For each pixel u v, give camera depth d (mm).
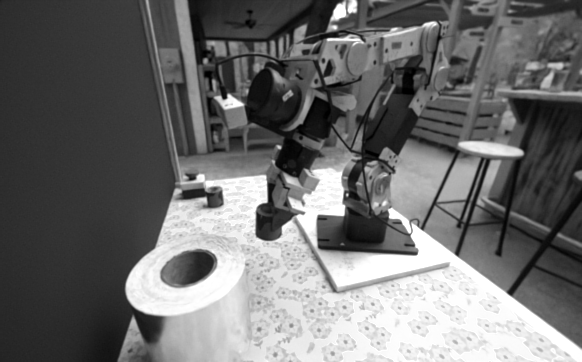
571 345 354
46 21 263
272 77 291
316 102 342
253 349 346
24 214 207
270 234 415
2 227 186
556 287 1474
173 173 834
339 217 621
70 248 261
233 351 306
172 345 260
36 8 250
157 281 282
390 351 343
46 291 222
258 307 408
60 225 250
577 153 1631
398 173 3186
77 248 273
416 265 478
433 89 465
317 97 342
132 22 567
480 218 2184
